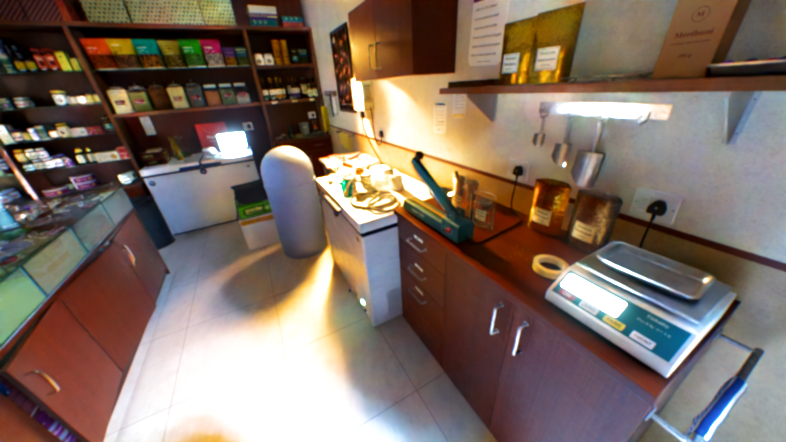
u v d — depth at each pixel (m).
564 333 0.668
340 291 2.145
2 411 0.915
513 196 1.289
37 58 2.455
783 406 0.701
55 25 2.406
